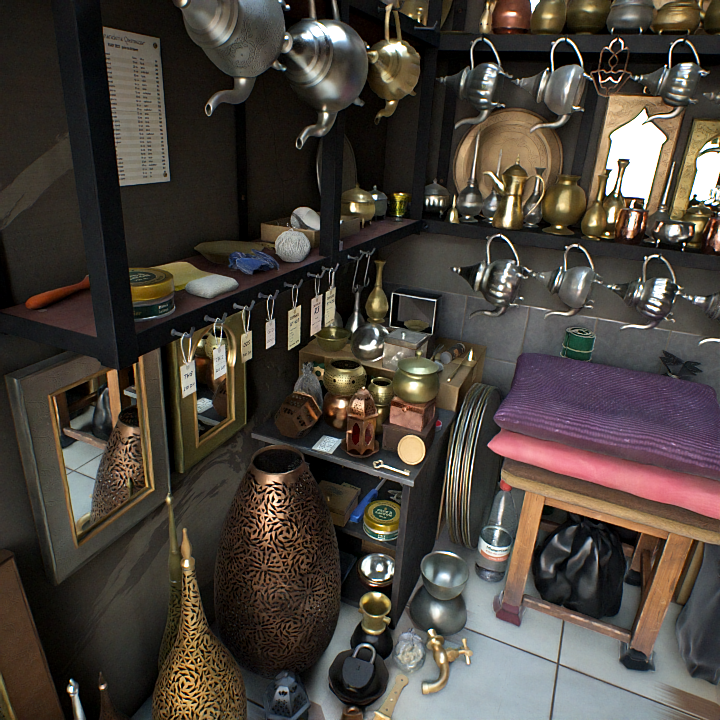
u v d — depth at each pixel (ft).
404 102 5.535
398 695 4.029
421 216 5.079
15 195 2.302
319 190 4.486
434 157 5.598
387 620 4.250
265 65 2.148
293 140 4.138
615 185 4.683
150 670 3.882
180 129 3.073
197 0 1.863
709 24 3.977
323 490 4.608
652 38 3.962
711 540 3.677
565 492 4.002
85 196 1.848
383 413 4.348
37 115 2.316
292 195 4.288
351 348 4.644
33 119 2.304
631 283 4.452
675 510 3.733
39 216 2.419
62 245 2.552
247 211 3.772
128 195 2.839
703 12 4.008
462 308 6.019
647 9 3.985
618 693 4.147
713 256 4.264
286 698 3.424
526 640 4.535
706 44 3.852
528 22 4.418
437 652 4.256
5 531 2.591
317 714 3.875
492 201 5.134
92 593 3.201
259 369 4.381
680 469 3.677
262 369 4.423
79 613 3.139
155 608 3.785
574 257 5.381
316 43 2.498
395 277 6.215
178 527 3.833
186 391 2.361
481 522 5.663
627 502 3.829
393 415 4.167
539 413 3.939
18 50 2.190
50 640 2.983
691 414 3.946
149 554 3.604
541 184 5.173
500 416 4.011
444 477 5.278
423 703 3.991
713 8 3.926
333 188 3.362
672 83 3.836
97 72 1.729
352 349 4.592
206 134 3.271
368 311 4.666
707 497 3.592
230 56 2.078
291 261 3.354
